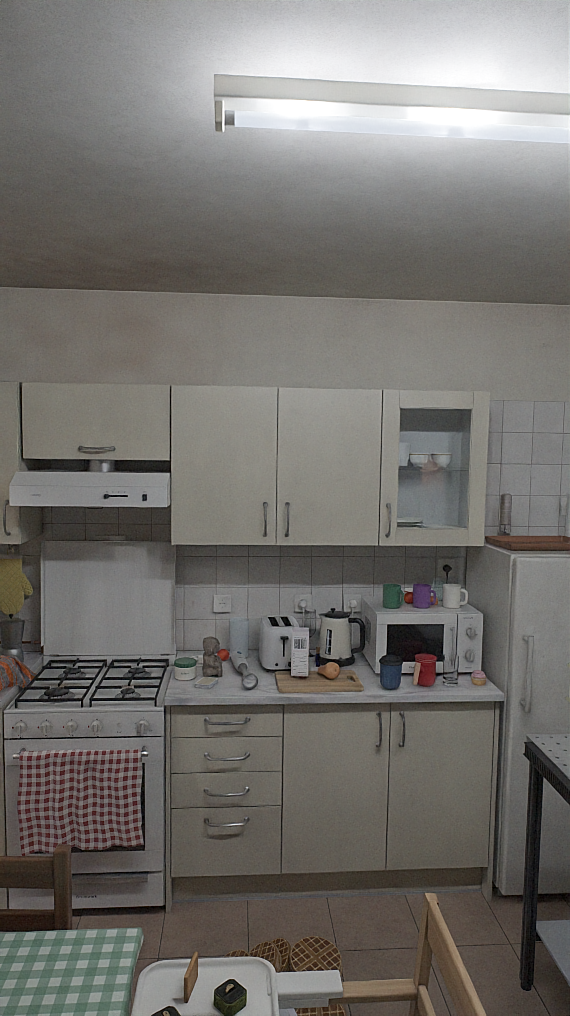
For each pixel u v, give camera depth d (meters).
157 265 2.594
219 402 2.770
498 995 2.311
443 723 2.710
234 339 3.078
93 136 1.525
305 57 1.207
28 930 1.615
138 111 1.409
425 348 3.145
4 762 2.584
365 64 1.226
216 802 2.670
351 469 2.835
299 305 3.086
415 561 3.231
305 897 2.799
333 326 3.105
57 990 1.369
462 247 2.310
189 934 2.580
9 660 2.704
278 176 1.733
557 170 1.672
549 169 1.667
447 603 2.958
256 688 2.696
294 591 3.201
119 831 2.545
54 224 2.133
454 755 2.726
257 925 2.634
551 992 2.328
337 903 2.769
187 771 2.650
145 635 3.102
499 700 2.677
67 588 3.068
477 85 1.290
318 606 3.216
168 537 3.135
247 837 2.692
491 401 3.190
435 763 2.723
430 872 2.832
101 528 3.108
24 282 2.893
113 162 1.663
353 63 1.223
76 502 2.616
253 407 2.782
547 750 2.176
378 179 1.743
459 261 2.480
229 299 3.060
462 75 1.257
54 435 2.753
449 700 2.662
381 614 2.838
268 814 2.690
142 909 2.716
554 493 3.252
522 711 2.677
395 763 2.710
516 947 2.537
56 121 1.458
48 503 2.608
